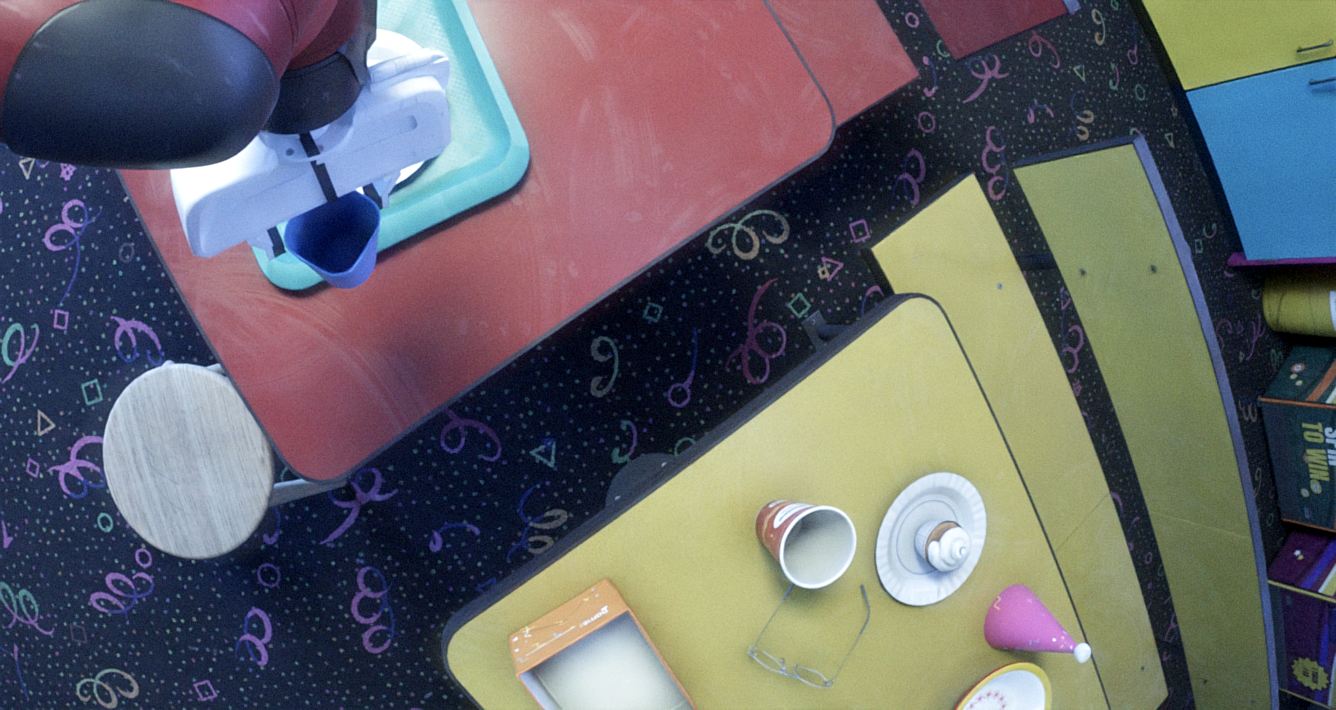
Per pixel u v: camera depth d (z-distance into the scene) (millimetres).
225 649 1368
